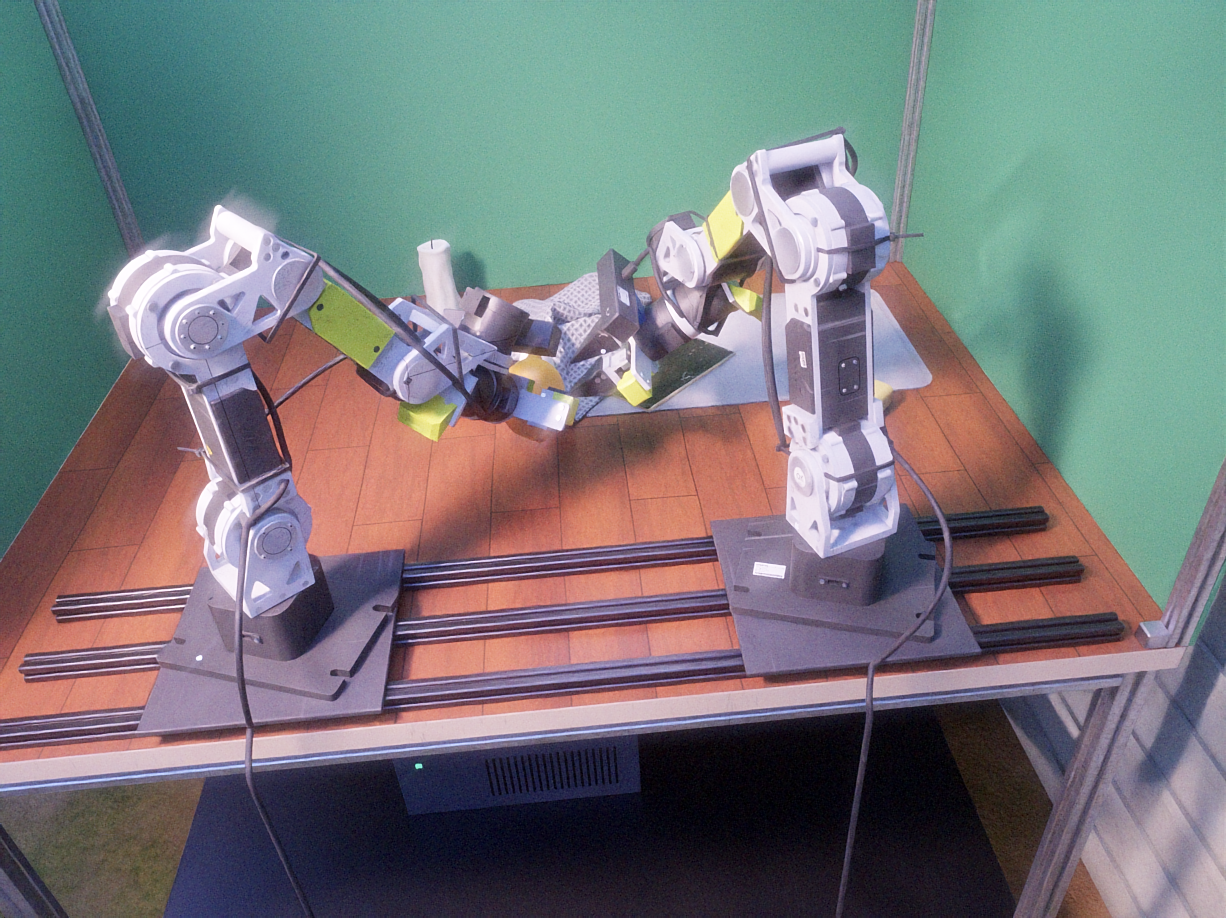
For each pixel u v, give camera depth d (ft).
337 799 4.736
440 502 3.555
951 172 4.250
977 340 4.132
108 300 4.369
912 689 2.848
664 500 3.502
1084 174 3.174
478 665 2.911
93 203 4.309
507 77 4.345
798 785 4.676
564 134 4.515
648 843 4.467
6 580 3.323
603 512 3.464
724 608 3.014
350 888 4.359
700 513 3.434
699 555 3.214
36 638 3.092
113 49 4.144
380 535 3.421
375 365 2.662
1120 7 2.894
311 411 4.097
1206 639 3.899
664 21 4.262
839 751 4.820
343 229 4.694
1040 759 5.475
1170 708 4.150
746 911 4.186
